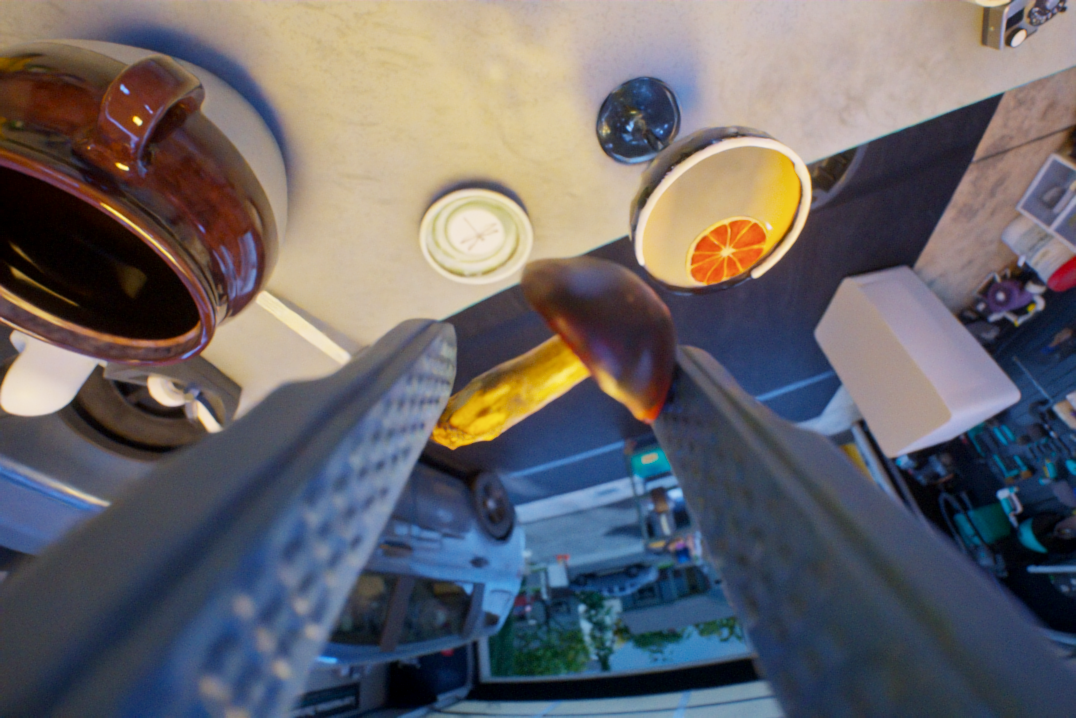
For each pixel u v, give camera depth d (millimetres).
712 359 68
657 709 2687
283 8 160
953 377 1242
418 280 353
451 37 190
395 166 255
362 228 294
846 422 3740
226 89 171
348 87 203
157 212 129
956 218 1387
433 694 4353
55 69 97
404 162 254
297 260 307
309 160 237
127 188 117
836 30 197
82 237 186
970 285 1847
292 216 271
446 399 75
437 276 353
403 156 250
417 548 2096
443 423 82
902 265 1634
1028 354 1822
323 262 315
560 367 62
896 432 1511
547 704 3360
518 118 240
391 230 301
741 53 210
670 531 2431
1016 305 1664
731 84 228
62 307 163
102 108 97
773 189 158
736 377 2423
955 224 1418
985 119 985
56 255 171
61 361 279
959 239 1505
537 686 3920
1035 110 950
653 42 204
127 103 100
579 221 322
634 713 2709
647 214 157
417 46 191
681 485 57
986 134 1037
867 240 1470
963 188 1245
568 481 3823
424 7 175
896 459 3409
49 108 97
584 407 2479
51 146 97
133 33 149
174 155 130
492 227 306
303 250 300
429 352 59
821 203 1112
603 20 192
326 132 224
